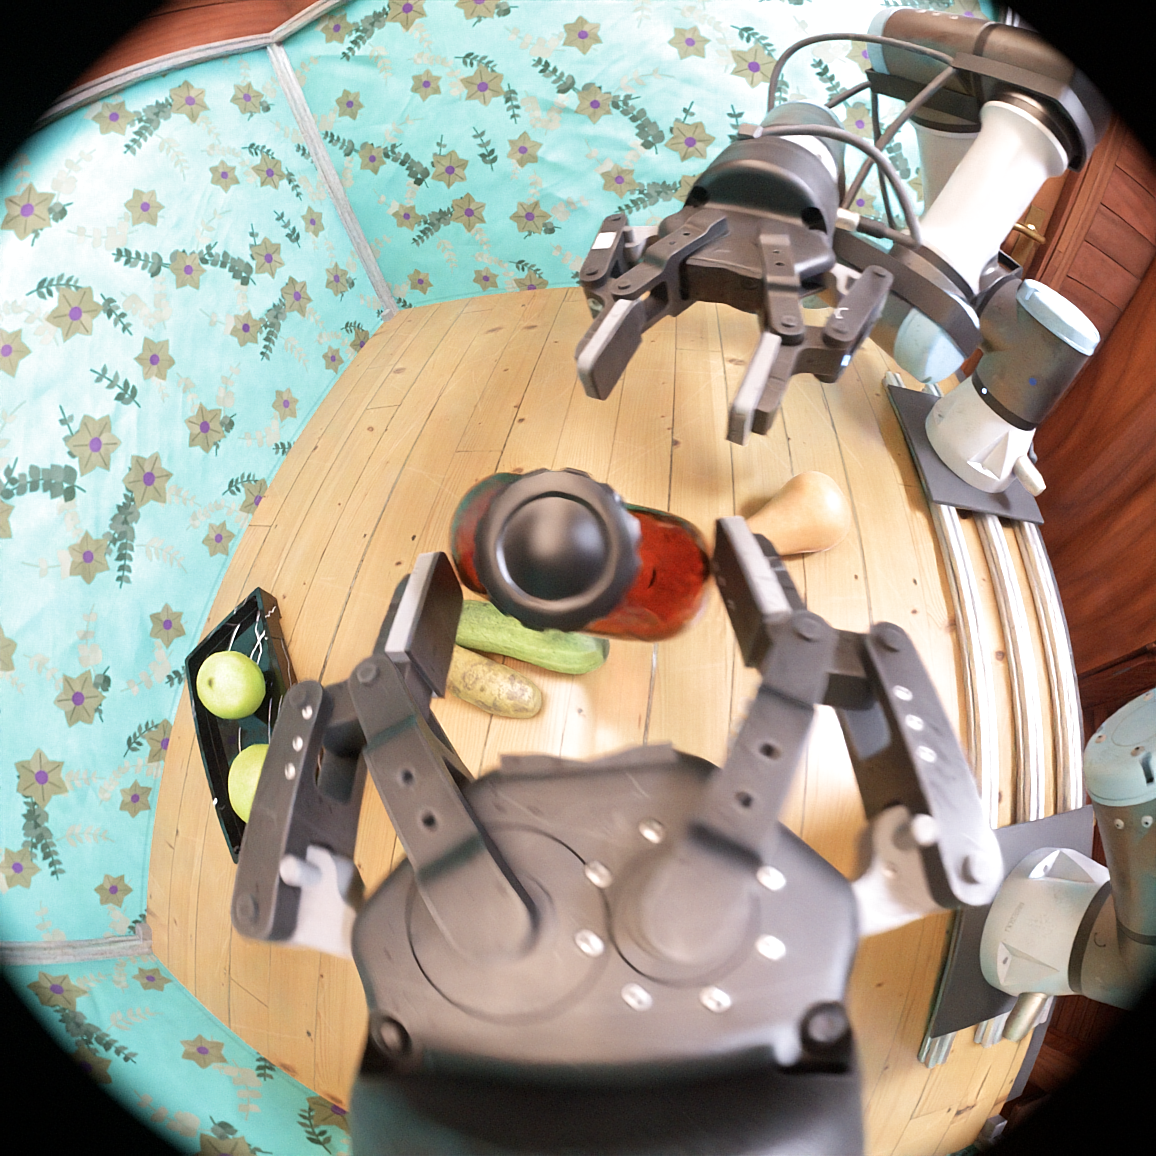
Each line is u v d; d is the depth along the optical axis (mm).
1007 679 248
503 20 211
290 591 395
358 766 85
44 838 129
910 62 80
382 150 380
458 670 286
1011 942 113
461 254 563
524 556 74
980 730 223
